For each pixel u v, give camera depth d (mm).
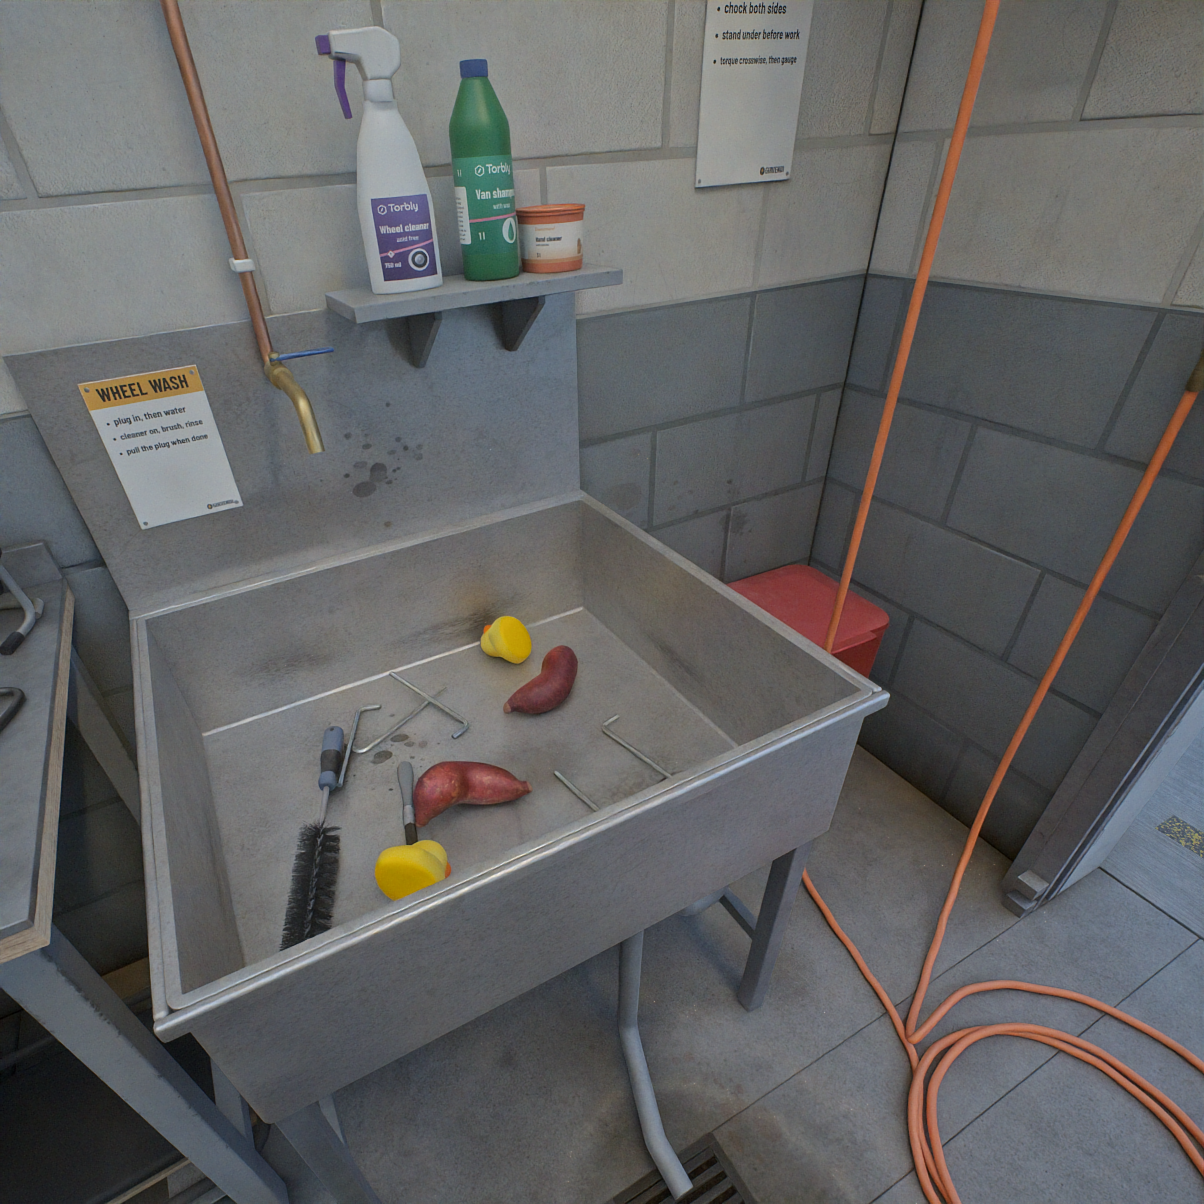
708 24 1017
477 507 1260
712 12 1011
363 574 1182
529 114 976
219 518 1061
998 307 1207
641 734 1139
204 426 980
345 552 1185
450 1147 1170
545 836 674
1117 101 979
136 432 945
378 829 1010
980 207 1180
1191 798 1665
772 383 1445
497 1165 1145
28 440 911
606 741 1131
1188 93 912
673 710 1182
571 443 1279
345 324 997
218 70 807
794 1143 1144
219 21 786
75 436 918
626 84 1013
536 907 720
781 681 952
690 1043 1283
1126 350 1065
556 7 924
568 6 930
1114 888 1484
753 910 1497
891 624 1649
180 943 615
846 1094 1198
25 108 753
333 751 1086
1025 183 1111
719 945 1437
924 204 1262
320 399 1037
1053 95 1043
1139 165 982
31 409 881
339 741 1110
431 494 1204
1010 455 1271
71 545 1000
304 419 814
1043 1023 1272
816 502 1713
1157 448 1009
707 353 1332
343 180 920
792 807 875
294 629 1177
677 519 1529
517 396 1180
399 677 1261
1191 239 960
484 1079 1254
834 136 1212
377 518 1182
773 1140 1149
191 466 1000
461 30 890
